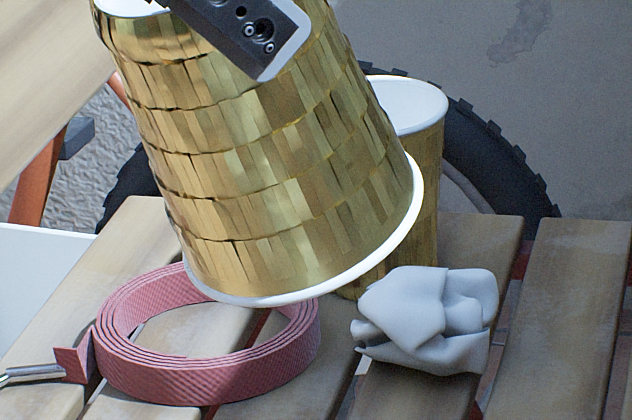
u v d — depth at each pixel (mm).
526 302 820
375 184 471
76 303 851
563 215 1665
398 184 481
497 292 769
